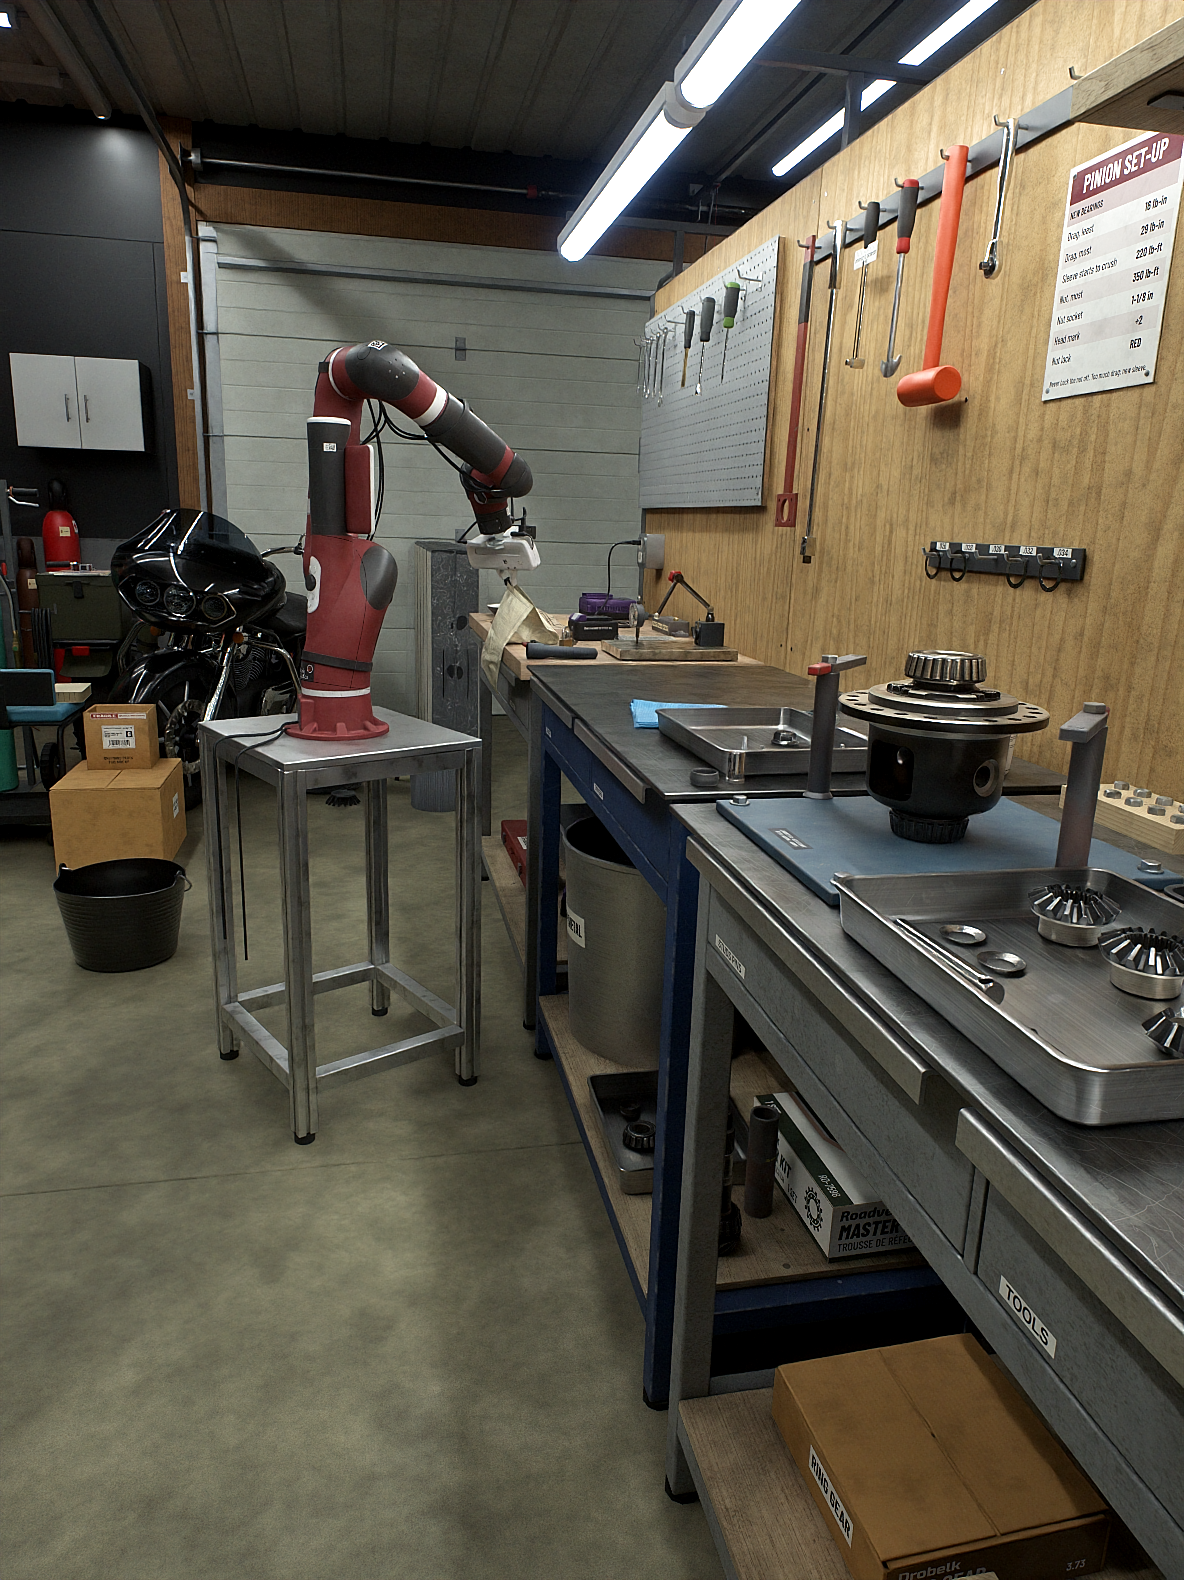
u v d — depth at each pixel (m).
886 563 1.852
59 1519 1.287
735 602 2.614
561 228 6.054
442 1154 2.051
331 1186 1.941
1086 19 1.318
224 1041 2.354
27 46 4.789
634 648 2.397
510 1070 2.369
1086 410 1.333
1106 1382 0.529
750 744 1.497
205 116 5.573
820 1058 0.861
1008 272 1.487
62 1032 2.475
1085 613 1.342
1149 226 1.217
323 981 2.483
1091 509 1.327
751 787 1.263
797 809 1.125
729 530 2.646
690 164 6.022
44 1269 1.707
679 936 1.303
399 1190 1.936
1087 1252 0.489
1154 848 1.067
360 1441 1.409
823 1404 1.201
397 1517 1.304
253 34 4.556
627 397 6.310
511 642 2.624
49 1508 1.301
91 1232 1.797
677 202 6.072
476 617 3.302
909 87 4.882
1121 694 1.281
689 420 2.876
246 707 4.776
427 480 6.190
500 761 5.378
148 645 4.766
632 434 6.370
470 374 6.099
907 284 1.762
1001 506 1.514
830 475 2.067
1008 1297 0.609
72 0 4.301
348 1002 2.673
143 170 5.598
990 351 1.533
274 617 4.971
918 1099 0.640
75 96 5.312
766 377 2.323
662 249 6.195
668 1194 1.392
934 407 1.686
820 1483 1.149
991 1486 1.105
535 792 2.416
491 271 5.988
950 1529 1.056
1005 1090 0.593
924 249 1.707
